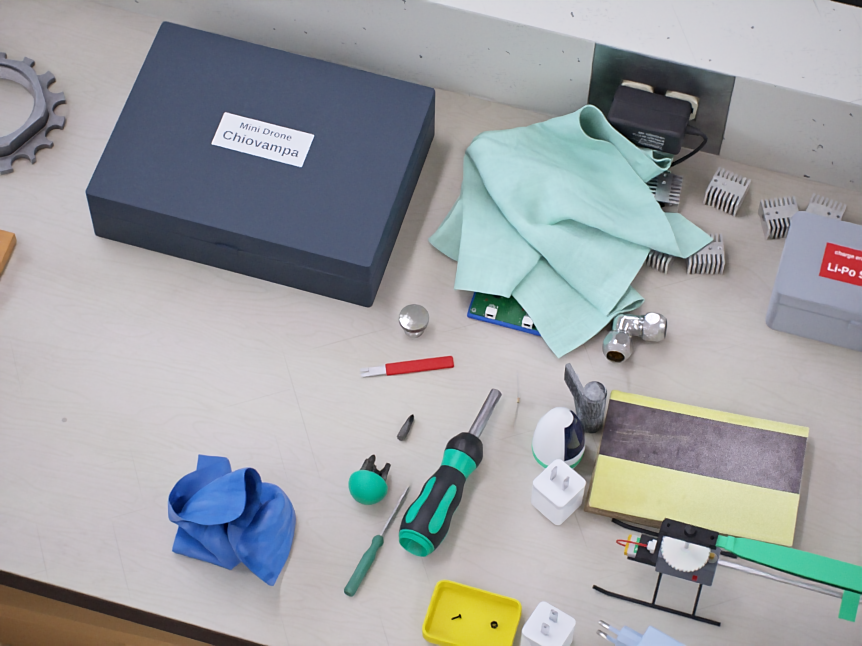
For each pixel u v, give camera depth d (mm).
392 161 1853
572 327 1843
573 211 1863
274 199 1833
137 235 1868
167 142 1861
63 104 1961
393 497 1769
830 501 1770
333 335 1844
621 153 1889
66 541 1747
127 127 1868
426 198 1914
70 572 1733
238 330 1845
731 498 1752
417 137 1866
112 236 1882
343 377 1824
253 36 1990
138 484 1772
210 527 1722
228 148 1859
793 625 1716
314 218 1824
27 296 1860
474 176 1914
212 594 1725
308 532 1752
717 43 1851
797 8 1870
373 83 1894
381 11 1903
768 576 1684
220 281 1869
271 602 1722
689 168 1932
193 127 1869
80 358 1831
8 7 2015
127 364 1828
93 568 1735
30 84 1948
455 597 1723
